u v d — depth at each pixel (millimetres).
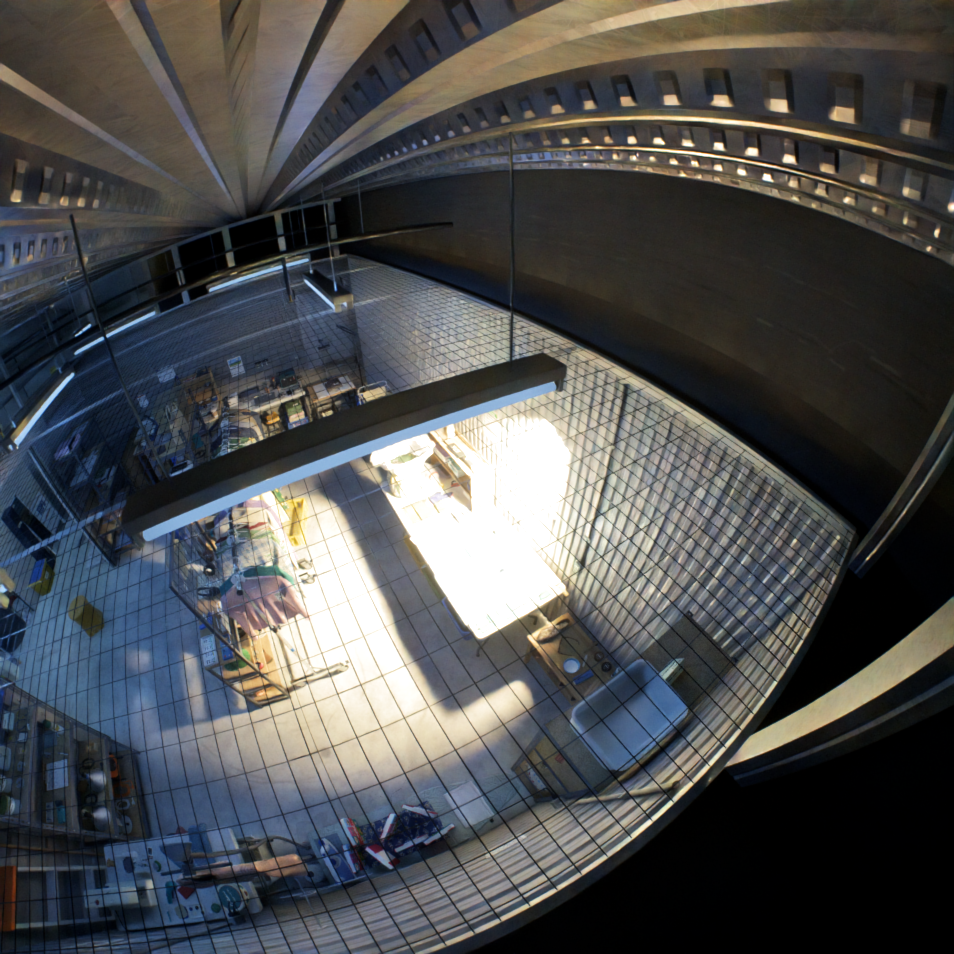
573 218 1599
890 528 574
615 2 101
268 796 1982
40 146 149
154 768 1900
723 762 456
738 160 465
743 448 1186
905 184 190
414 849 1296
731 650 1460
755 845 1332
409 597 3544
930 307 437
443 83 309
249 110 375
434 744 2464
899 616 688
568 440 2207
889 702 180
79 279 1677
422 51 229
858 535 802
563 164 1417
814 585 959
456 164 1640
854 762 786
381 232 2034
